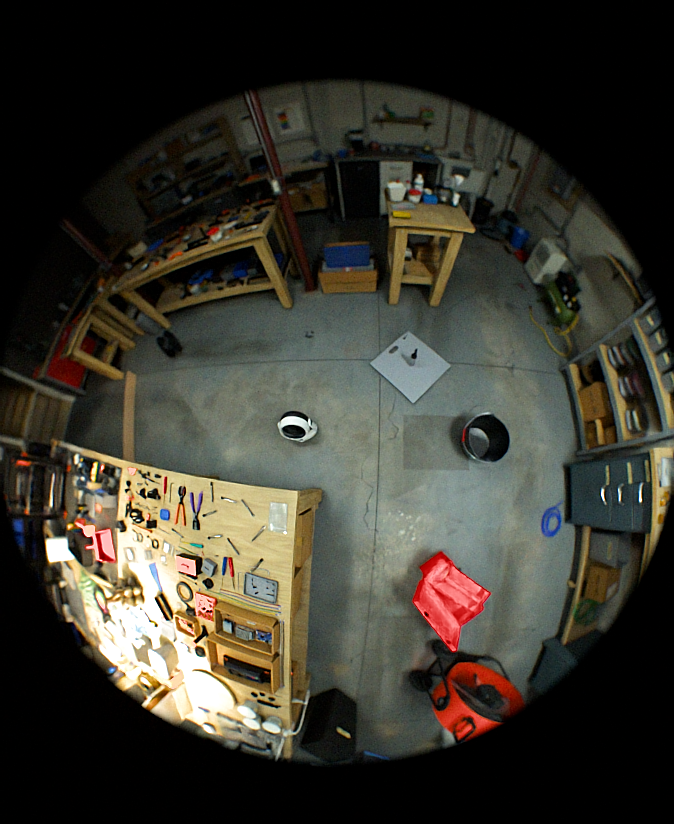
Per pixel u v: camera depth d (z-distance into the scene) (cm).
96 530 88.0
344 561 137.9
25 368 135.1
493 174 146.0
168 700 41.5
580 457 128.0
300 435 149.9
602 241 77.9
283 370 183.8
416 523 138.7
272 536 77.7
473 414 152.8
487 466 141.4
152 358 217.9
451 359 166.8
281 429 143.7
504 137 93.5
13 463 116.5
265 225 118.6
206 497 85.2
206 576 75.6
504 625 104.2
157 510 86.5
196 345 209.2
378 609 125.1
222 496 83.9
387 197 116.6
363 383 170.9
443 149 142.8
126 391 194.7
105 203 154.1
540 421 142.6
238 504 82.7
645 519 45.0
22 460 62.6
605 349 98.1
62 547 75.5
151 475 91.9
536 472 133.4
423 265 163.3
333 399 170.6
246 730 44.7
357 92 85.3
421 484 145.3
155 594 74.6
